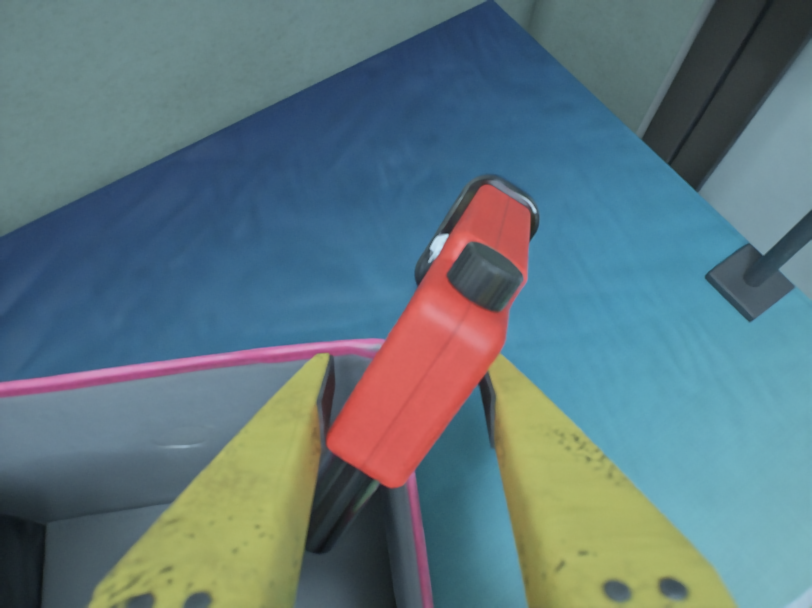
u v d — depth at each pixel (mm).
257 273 621
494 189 295
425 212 659
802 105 868
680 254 651
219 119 866
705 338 613
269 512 129
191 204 651
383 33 930
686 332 615
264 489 136
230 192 659
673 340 611
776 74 853
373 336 599
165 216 644
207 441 386
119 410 317
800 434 577
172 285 612
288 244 636
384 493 449
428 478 546
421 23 963
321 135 695
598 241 654
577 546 116
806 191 930
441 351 173
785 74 864
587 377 591
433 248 316
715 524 541
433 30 769
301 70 888
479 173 683
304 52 866
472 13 783
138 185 658
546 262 641
